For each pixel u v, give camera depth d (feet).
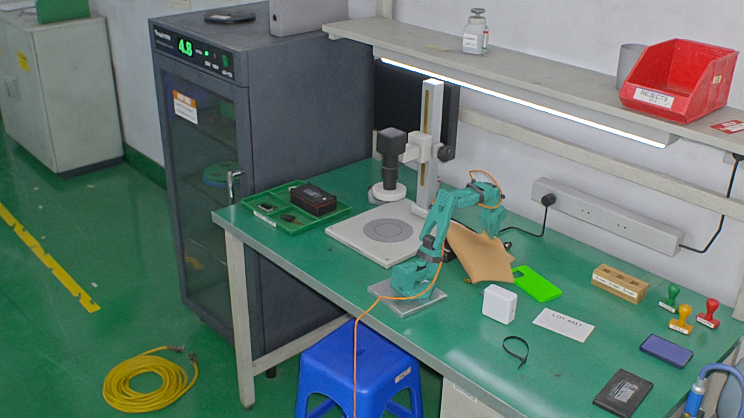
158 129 12.997
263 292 8.000
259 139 7.201
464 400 5.316
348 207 7.092
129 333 9.505
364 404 6.470
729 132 4.609
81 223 12.225
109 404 8.279
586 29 6.023
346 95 7.818
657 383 4.890
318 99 7.558
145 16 12.046
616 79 5.398
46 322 9.669
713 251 5.765
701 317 5.514
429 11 7.279
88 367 8.859
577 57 6.171
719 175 5.538
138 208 12.773
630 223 5.984
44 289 10.387
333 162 8.044
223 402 8.369
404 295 5.709
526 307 5.694
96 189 13.439
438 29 7.263
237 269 7.347
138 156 13.976
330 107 7.717
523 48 6.563
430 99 6.367
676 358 5.080
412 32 6.916
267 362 8.186
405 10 7.524
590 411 4.636
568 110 5.388
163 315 9.891
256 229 6.761
